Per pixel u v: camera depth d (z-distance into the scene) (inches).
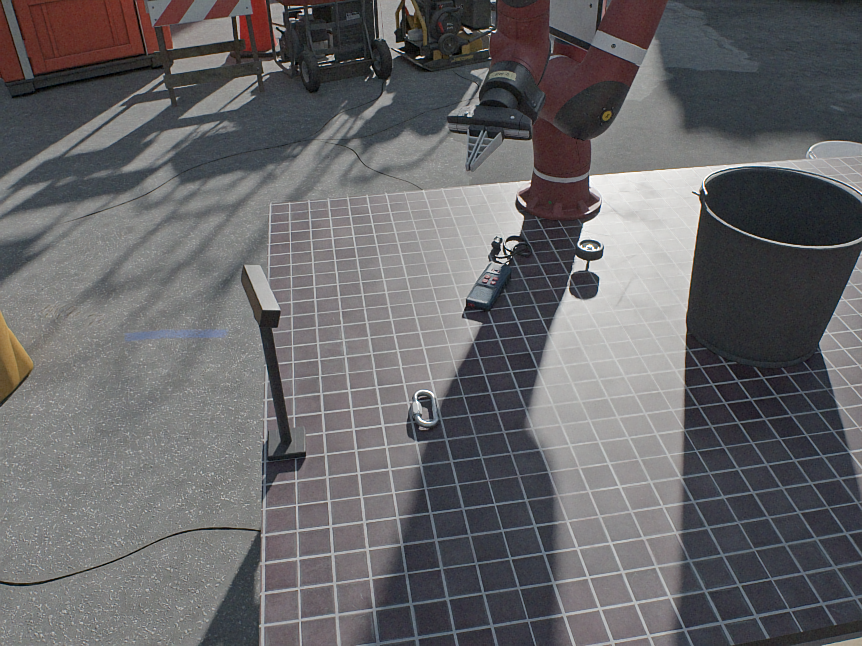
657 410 50.38
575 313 59.28
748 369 53.57
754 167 55.69
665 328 57.56
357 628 38.00
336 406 51.20
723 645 36.82
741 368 53.67
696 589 39.41
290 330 58.08
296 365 54.72
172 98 182.84
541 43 49.08
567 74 59.86
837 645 60.13
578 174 70.16
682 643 36.98
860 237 51.08
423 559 41.29
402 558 41.36
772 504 43.82
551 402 51.19
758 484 45.06
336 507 44.27
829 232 54.79
